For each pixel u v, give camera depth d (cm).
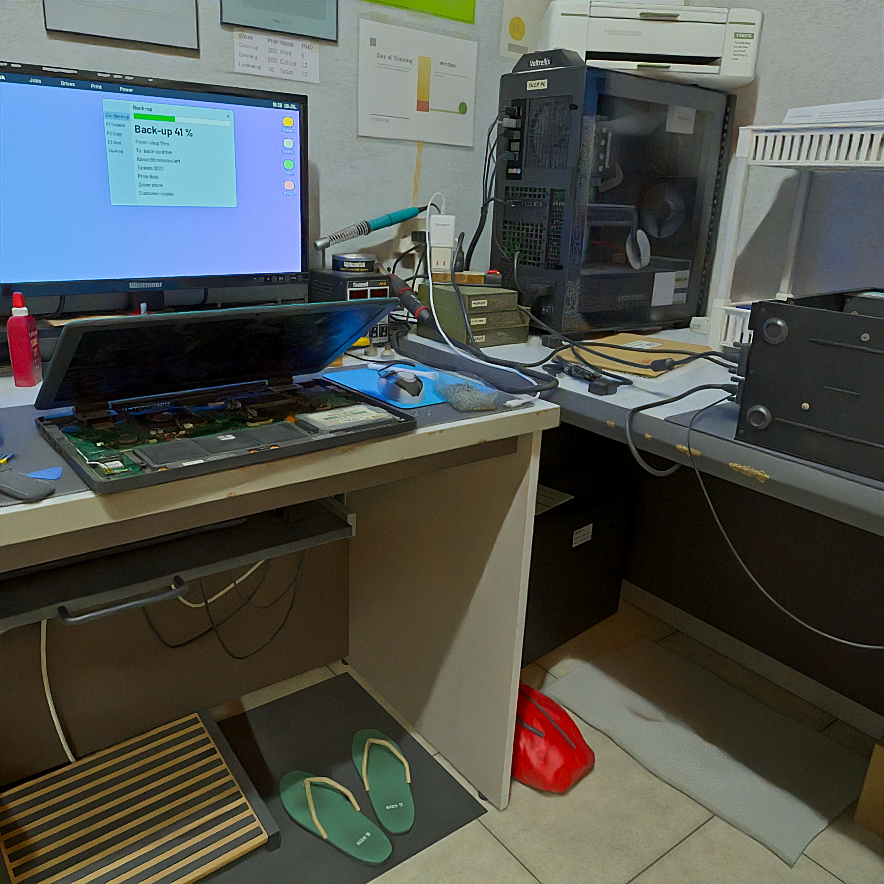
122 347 76.4
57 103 102.5
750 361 84.4
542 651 172.6
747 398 85.4
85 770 121.7
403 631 145.8
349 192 144.0
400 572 143.1
